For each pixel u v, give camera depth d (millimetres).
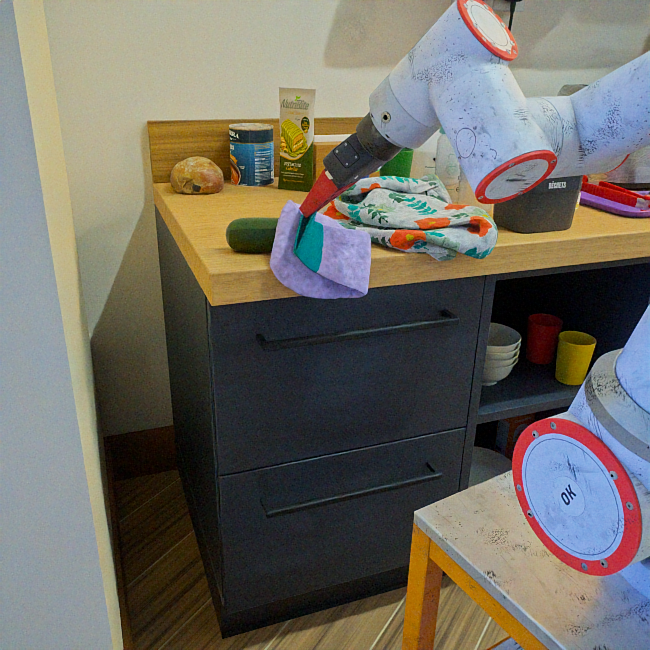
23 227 465
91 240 1298
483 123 577
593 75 1564
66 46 1155
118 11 1163
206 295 822
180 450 1430
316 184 779
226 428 900
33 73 542
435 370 993
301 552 1039
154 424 1507
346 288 835
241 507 962
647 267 1094
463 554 623
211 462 971
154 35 1198
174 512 1417
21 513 551
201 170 1175
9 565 566
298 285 801
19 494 544
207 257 838
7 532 553
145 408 1483
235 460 926
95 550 591
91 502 586
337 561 1076
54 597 595
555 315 1331
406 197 992
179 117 1268
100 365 1406
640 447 415
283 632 1132
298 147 1190
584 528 462
